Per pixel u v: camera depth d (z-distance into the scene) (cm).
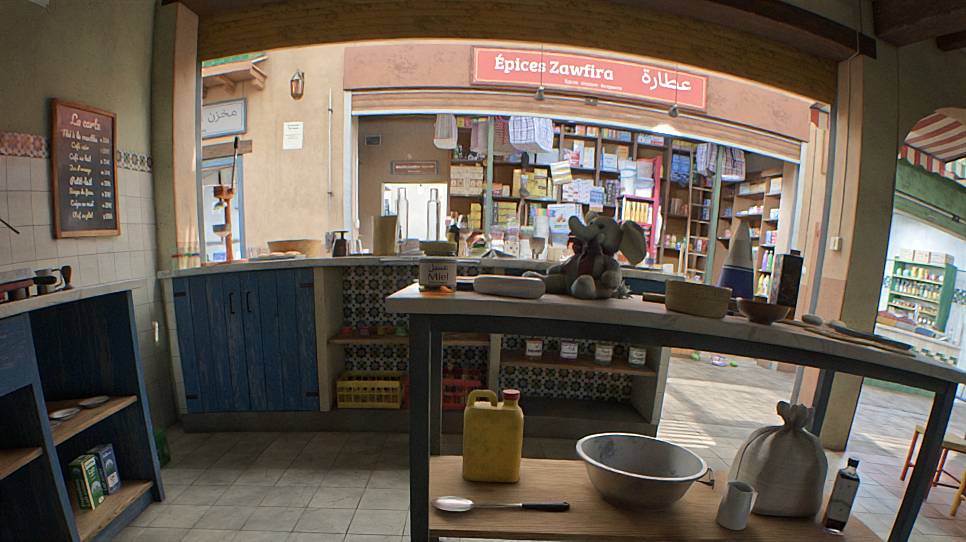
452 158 698.1
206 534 186.6
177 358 267.8
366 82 432.7
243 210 509.6
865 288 259.8
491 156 483.2
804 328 105.9
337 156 482.8
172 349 265.3
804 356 99.3
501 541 188.3
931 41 168.8
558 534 125.9
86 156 180.9
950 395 99.6
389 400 301.6
